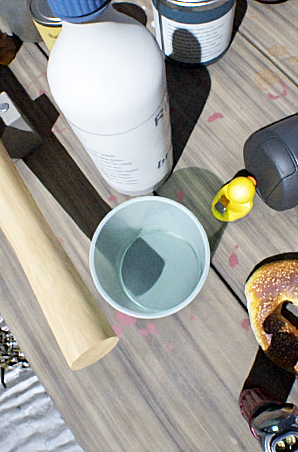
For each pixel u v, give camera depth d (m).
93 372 0.328
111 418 0.316
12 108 0.344
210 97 0.392
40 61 0.431
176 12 0.326
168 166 0.341
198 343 0.326
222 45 0.380
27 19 0.398
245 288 0.324
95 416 0.318
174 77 0.404
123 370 0.326
